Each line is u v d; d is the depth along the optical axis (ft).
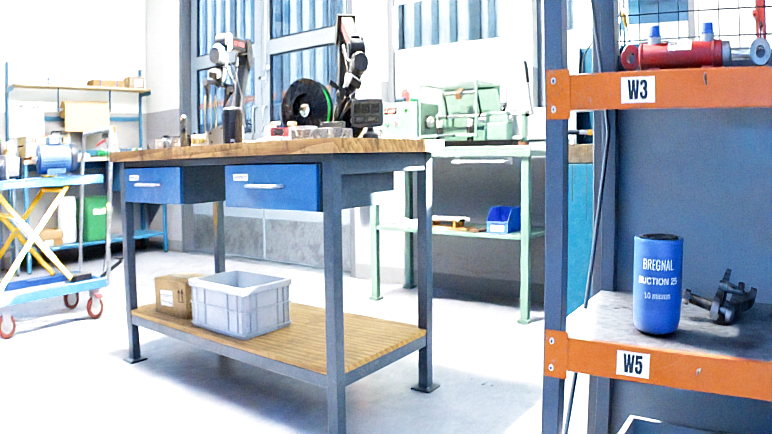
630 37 12.422
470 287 14.726
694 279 4.388
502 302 13.690
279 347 7.801
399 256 15.952
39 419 7.238
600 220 4.757
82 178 11.946
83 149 13.415
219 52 9.087
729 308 3.513
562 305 3.514
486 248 14.413
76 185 20.497
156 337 11.166
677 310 3.363
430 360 8.649
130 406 7.888
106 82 20.520
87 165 20.656
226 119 7.838
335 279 6.830
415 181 15.510
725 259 4.236
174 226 22.112
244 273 9.372
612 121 4.517
